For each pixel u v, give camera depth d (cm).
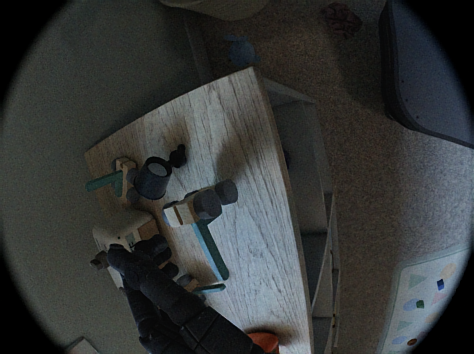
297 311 24.6
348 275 84.6
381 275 77.0
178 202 18.2
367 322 85.8
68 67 33.3
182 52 70.9
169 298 8.6
